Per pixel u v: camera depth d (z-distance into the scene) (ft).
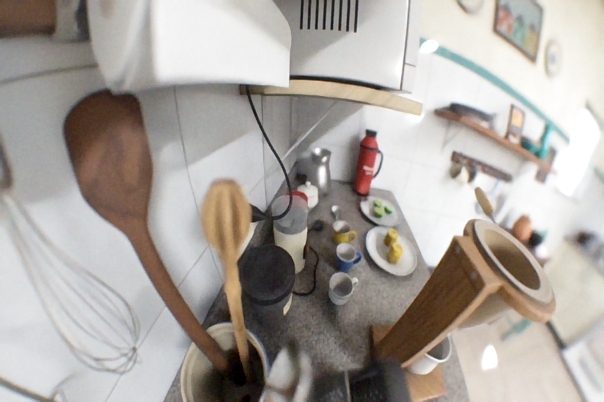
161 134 0.465
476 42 1.317
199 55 0.212
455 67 1.629
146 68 0.179
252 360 0.800
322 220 2.040
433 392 0.554
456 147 2.147
